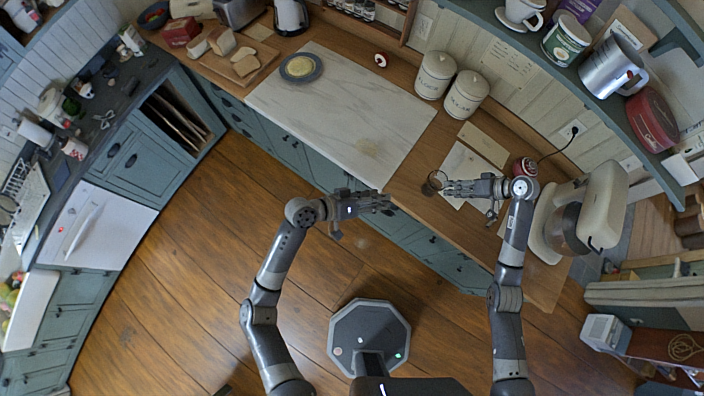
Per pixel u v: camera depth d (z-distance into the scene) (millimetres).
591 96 487
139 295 1555
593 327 1552
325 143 958
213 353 1504
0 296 687
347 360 1336
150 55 1062
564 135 863
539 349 1620
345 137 970
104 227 1195
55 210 805
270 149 1643
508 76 843
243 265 1686
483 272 1064
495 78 894
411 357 1588
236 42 1036
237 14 1010
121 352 1411
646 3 314
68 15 671
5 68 414
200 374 1451
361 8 930
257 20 1139
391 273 1735
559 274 875
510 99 927
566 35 426
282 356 503
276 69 1045
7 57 399
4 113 589
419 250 1472
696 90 341
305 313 1631
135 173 1271
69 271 1032
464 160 972
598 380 1533
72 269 1051
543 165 1001
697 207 1755
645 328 1312
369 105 1015
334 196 650
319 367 1540
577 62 519
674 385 1051
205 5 1060
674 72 372
